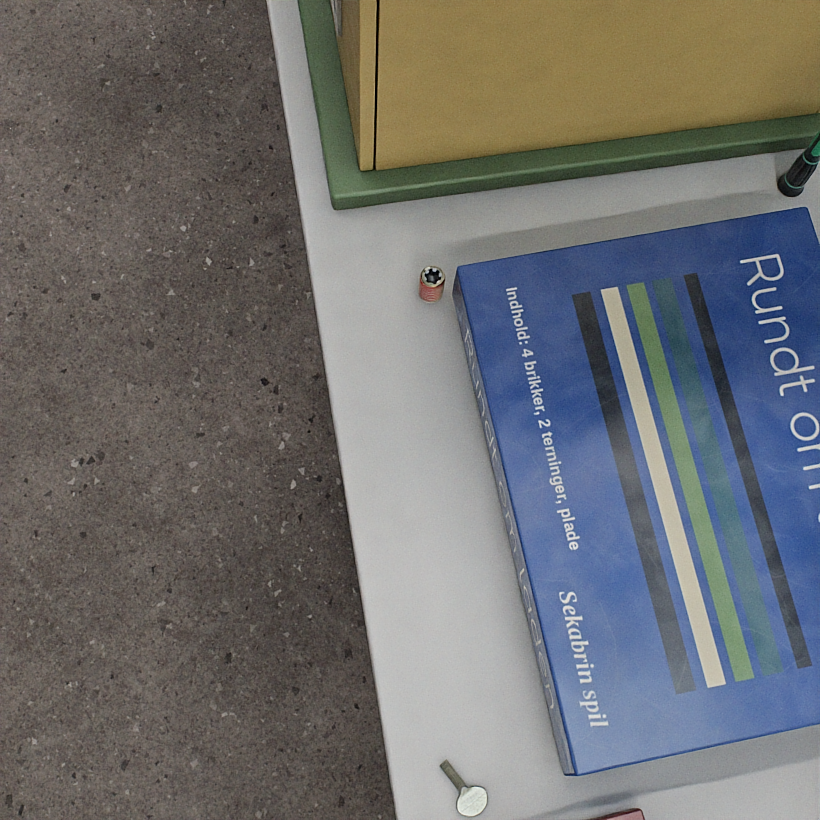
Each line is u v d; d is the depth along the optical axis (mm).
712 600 688
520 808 699
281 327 1561
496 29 658
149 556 1469
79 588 1454
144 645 1438
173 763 1401
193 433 1516
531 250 800
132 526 1479
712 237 753
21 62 1655
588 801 701
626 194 815
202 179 1616
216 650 1440
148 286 1569
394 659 720
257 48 1677
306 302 1573
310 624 1454
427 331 780
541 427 713
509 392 718
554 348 728
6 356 1534
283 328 1561
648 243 750
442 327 782
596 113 765
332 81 807
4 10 1677
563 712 667
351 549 1482
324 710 1426
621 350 729
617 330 733
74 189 1604
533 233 804
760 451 715
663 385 724
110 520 1479
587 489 704
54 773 1393
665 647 679
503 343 727
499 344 727
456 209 806
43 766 1394
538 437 711
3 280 1563
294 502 1496
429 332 780
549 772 705
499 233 802
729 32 700
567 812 699
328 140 794
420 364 774
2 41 1663
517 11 645
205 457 1507
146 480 1496
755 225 757
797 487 709
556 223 806
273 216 1605
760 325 738
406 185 788
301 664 1440
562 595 685
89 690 1421
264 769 1404
